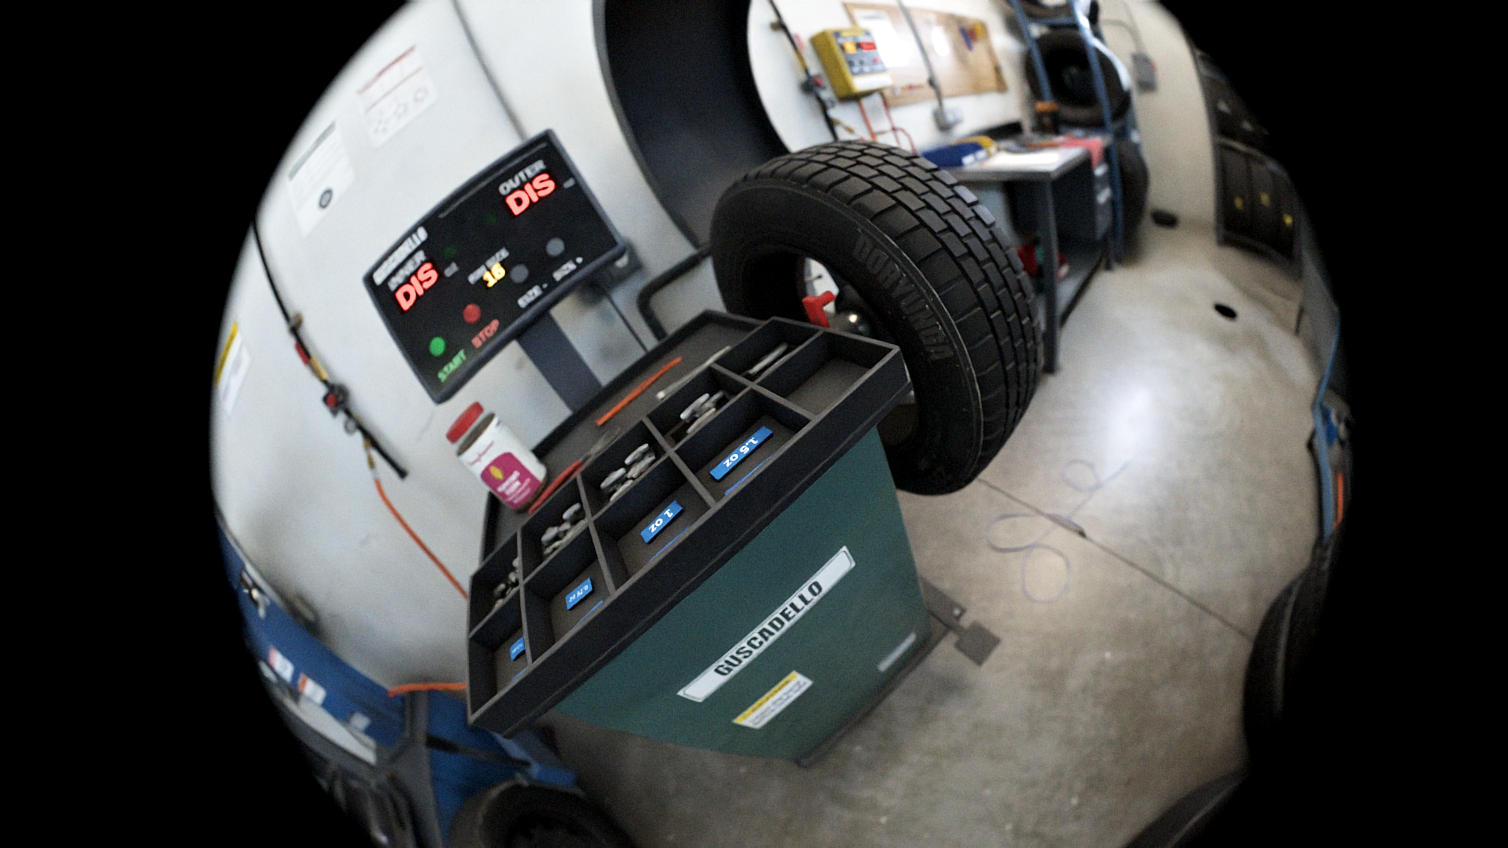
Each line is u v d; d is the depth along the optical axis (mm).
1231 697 350
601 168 778
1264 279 1003
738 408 418
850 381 423
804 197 422
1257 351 866
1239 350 946
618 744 1034
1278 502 532
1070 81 1496
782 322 515
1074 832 401
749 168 932
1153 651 614
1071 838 392
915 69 1115
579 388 665
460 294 456
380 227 483
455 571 891
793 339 525
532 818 568
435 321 442
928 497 1325
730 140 884
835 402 341
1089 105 1625
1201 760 300
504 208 455
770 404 401
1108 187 1410
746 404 422
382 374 618
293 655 297
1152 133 1583
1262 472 635
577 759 1014
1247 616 452
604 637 282
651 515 397
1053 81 1457
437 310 440
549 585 354
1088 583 854
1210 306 1193
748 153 920
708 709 477
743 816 760
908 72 1107
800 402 432
